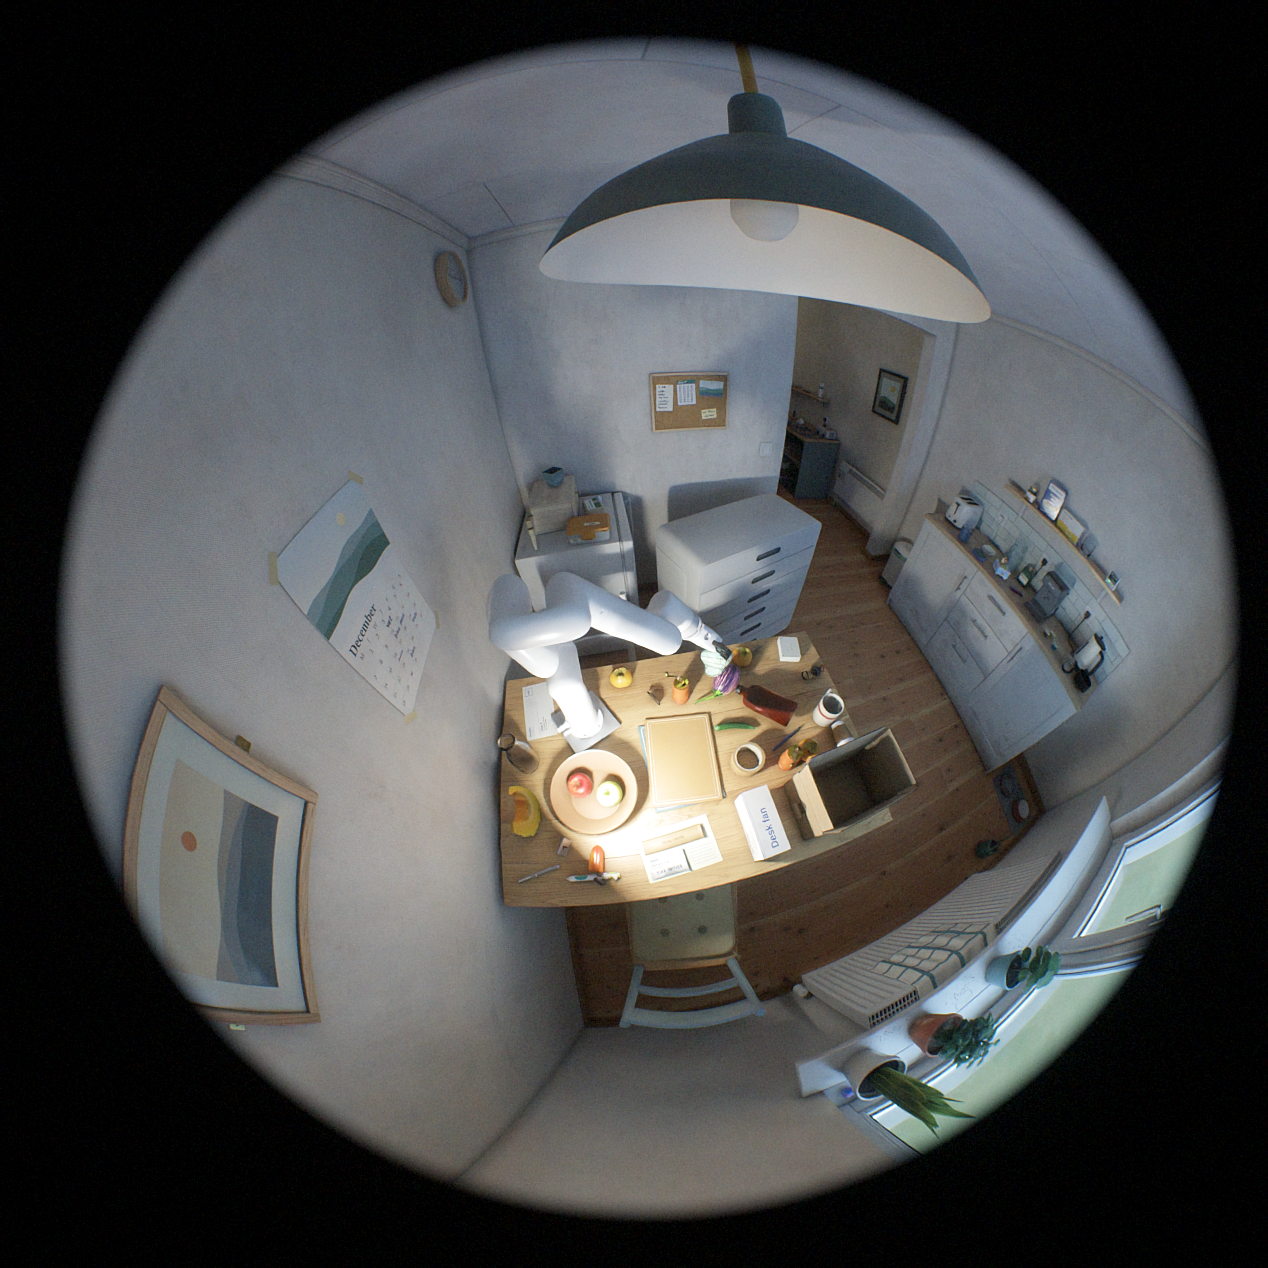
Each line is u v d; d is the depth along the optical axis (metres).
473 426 1.112
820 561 2.720
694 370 1.442
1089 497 0.627
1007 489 1.159
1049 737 1.063
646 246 0.216
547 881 0.755
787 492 3.578
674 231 0.197
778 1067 0.327
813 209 0.126
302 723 0.311
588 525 1.542
